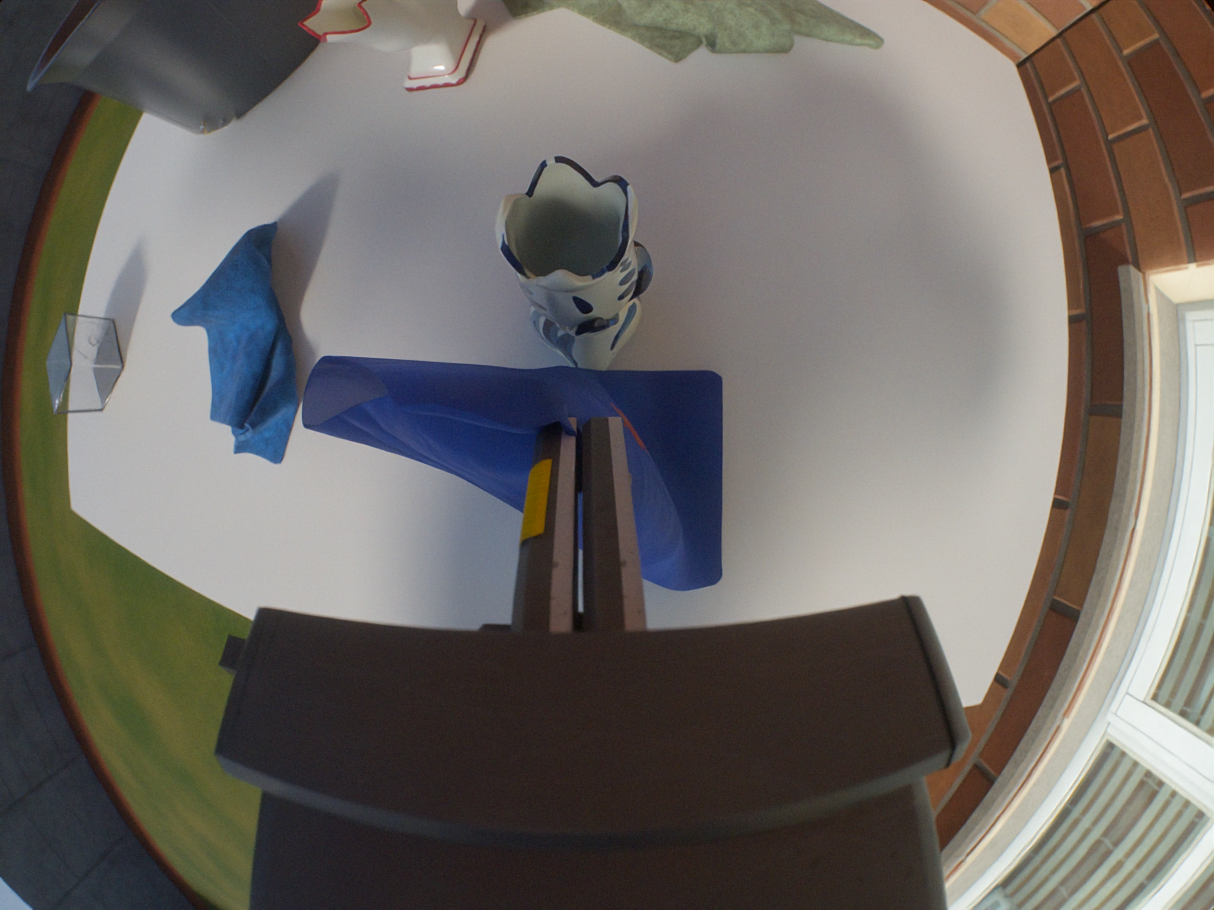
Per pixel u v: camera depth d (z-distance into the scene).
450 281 0.259
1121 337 0.221
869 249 0.256
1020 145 0.235
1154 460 0.190
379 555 0.280
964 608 0.288
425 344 0.264
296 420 0.269
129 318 0.254
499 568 0.280
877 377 0.267
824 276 0.259
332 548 0.279
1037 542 0.283
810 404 0.269
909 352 0.264
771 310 0.262
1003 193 0.244
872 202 0.251
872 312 0.261
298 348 0.263
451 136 0.246
